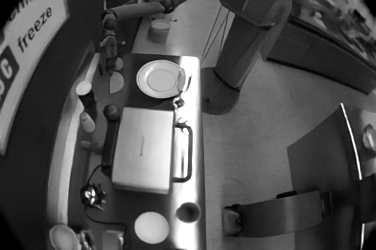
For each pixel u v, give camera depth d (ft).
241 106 7.037
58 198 2.032
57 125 2.181
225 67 6.128
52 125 2.094
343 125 3.867
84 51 2.843
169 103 2.910
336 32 6.746
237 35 4.981
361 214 2.645
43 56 1.627
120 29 5.092
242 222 3.625
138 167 2.085
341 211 3.384
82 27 2.534
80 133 2.533
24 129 1.427
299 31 6.644
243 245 4.772
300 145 5.742
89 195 1.997
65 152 2.354
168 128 2.366
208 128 6.385
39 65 1.584
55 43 1.833
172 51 7.775
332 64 8.084
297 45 7.380
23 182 1.336
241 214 3.762
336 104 8.465
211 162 5.867
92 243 1.871
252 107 7.112
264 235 3.162
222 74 6.433
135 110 2.401
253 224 3.474
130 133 2.251
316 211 3.138
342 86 9.532
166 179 2.080
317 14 6.651
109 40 2.613
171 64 3.317
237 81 6.180
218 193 5.451
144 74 3.154
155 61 3.274
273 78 8.131
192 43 8.228
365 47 8.077
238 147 6.250
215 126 6.463
